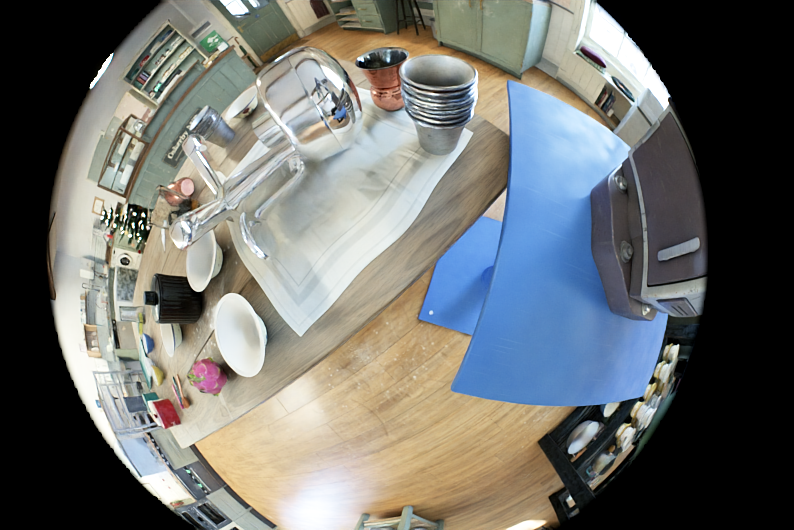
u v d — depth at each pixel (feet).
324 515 2.376
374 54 0.731
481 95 3.700
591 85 2.110
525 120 0.690
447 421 2.720
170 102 2.358
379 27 4.893
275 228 1.016
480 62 3.920
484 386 0.564
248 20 4.099
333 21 6.980
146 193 3.429
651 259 0.214
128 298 3.113
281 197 0.902
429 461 2.550
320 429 3.191
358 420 3.085
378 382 3.170
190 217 0.583
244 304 0.815
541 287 0.579
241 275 1.033
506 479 1.862
